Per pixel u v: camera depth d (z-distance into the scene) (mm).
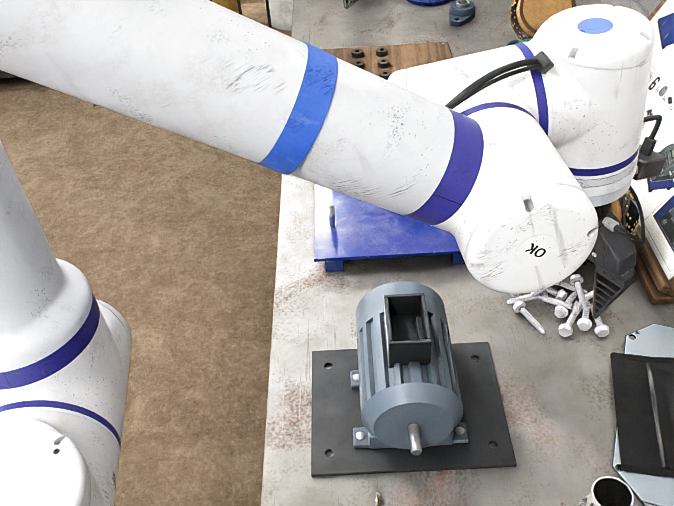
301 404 826
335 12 1644
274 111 444
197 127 446
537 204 488
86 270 2199
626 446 752
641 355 843
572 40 612
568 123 627
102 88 419
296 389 843
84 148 2724
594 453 758
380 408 701
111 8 399
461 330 898
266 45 442
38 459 673
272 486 750
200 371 1875
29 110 2968
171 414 1777
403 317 757
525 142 533
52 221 2394
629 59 593
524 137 539
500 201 494
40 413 723
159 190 2493
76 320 736
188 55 418
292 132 452
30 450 681
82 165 2637
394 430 720
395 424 713
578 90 614
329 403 819
